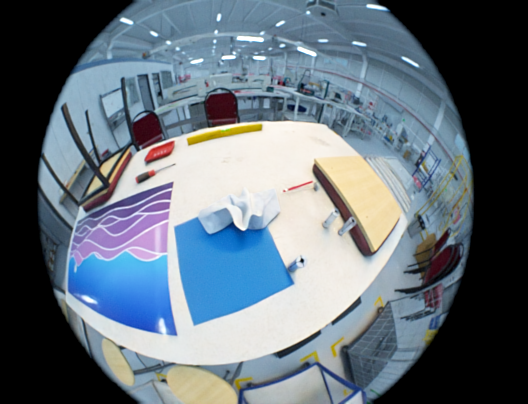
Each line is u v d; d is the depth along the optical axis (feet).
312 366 1.178
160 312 0.537
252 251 0.905
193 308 0.620
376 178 1.295
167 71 14.597
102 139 4.002
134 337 0.306
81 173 2.066
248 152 1.642
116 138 5.805
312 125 2.556
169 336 0.446
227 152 1.629
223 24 18.028
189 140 1.686
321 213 1.129
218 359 0.416
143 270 0.691
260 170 1.434
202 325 0.560
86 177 2.777
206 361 0.389
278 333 0.562
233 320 0.611
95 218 0.824
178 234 0.931
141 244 0.816
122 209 0.993
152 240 0.859
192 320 0.566
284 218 1.085
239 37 3.752
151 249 0.811
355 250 0.897
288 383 0.925
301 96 6.060
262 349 0.490
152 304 0.554
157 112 4.376
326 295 0.700
